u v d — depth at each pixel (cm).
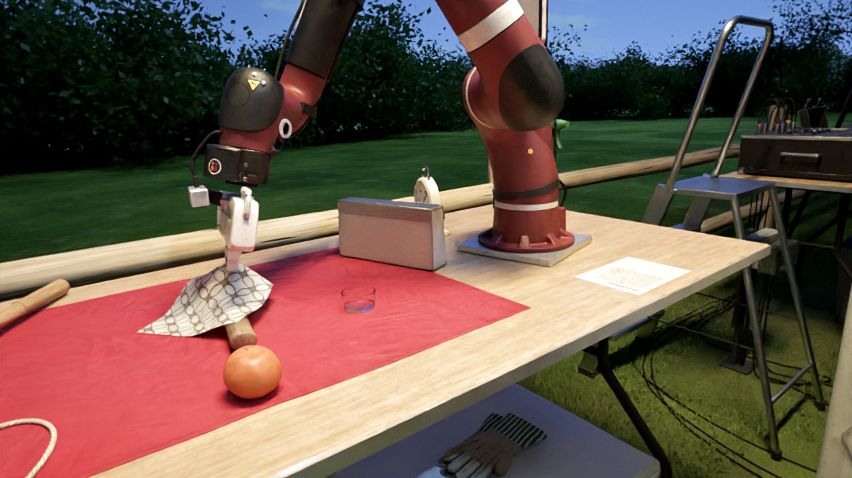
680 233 118.5
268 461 46.6
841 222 197.8
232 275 81.9
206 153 75.8
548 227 105.5
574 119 2758.0
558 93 82.3
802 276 300.6
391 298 85.3
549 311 77.6
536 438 116.3
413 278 94.8
